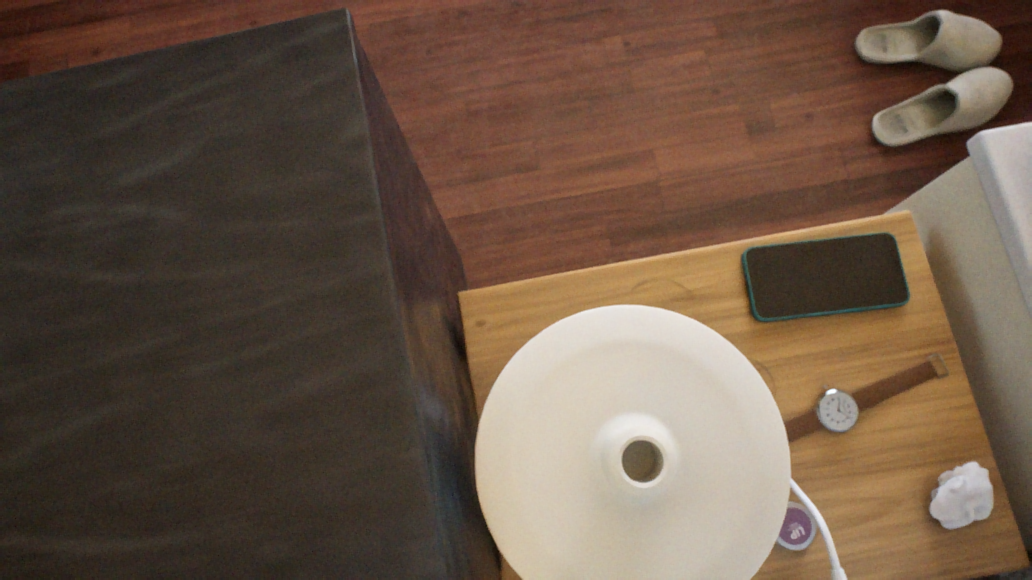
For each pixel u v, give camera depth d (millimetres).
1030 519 589
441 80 1239
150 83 391
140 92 390
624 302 614
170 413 343
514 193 1179
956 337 647
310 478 333
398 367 345
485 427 352
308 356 348
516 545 335
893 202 1150
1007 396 590
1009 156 551
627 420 339
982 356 614
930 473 568
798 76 1215
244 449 337
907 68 1212
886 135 1157
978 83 1133
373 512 328
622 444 309
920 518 560
